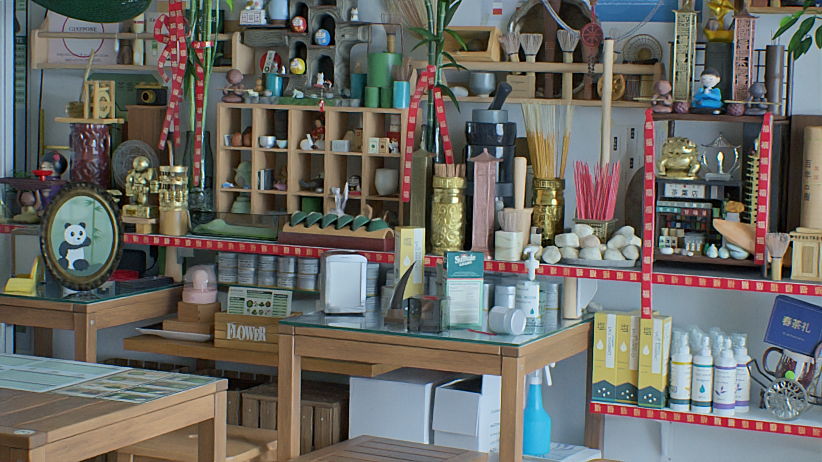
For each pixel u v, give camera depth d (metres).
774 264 3.898
